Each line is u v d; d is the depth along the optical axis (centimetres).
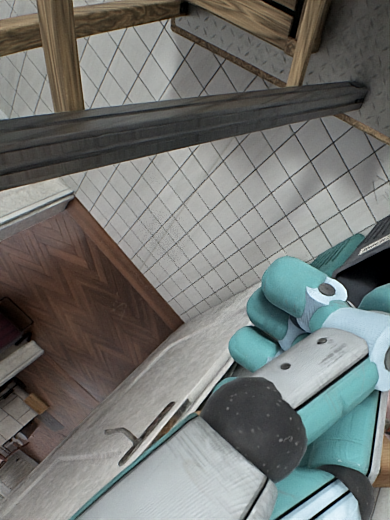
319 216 139.0
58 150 41.1
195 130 56.4
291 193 137.4
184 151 144.0
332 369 7.1
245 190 144.5
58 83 42.3
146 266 200.4
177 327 225.4
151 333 243.3
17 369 322.8
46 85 149.6
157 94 132.9
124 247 197.2
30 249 237.0
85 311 260.5
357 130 114.1
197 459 6.0
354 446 8.4
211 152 139.6
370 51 87.2
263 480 6.2
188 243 176.1
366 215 131.1
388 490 75.9
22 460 724.8
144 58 126.2
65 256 225.8
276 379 7.0
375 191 124.2
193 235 171.4
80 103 45.1
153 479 5.8
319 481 7.5
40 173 41.1
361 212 131.2
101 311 251.3
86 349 301.2
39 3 36.8
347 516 7.2
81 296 249.3
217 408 6.6
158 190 162.2
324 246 146.7
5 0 131.4
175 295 206.4
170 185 157.7
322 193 132.5
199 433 6.2
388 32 83.5
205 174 147.1
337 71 92.6
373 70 89.4
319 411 7.0
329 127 116.8
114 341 271.9
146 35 120.8
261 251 161.6
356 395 7.5
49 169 41.6
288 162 130.0
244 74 116.6
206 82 123.1
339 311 8.6
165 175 155.3
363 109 95.8
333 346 7.4
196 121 54.4
